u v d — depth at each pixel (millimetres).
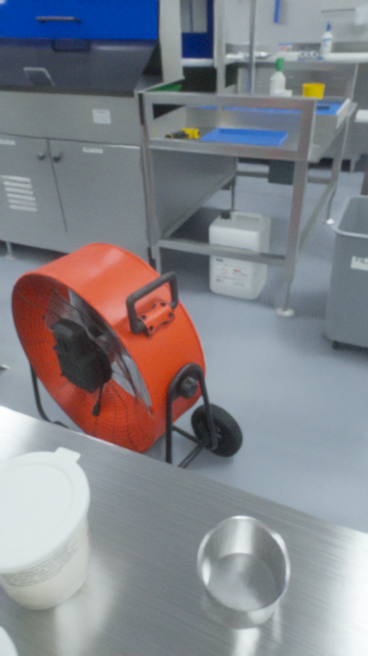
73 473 394
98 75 2020
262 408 1782
